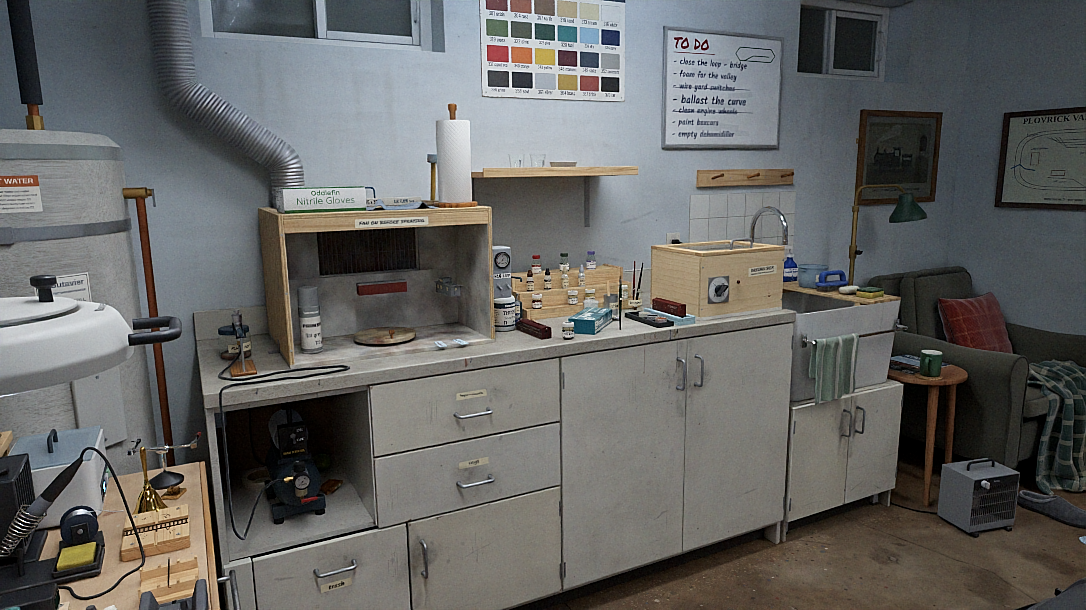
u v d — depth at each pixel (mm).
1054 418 3017
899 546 2619
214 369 1835
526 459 2061
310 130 2227
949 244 3804
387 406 1840
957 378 2836
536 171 2324
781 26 3036
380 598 1917
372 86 2293
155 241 2079
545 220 2660
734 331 2363
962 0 3544
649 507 2308
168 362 2145
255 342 2124
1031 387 3056
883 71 3550
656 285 2527
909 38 3422
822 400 2552
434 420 1908
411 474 1901
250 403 1698
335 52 2225
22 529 1066
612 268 2638
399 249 2203
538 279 2501
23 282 1472
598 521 2220
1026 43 3371
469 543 2018
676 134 2860
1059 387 3000
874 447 2797
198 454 2226
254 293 2227
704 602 2297
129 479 1457
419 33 2472
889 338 2774
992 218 3590
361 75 2272
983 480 2644
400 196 2392
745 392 2425
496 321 2216
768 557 2558
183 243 2113
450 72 2404
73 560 1098
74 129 1946
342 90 2252
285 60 2162
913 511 2883
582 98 2646
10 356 435
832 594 2331
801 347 2553
